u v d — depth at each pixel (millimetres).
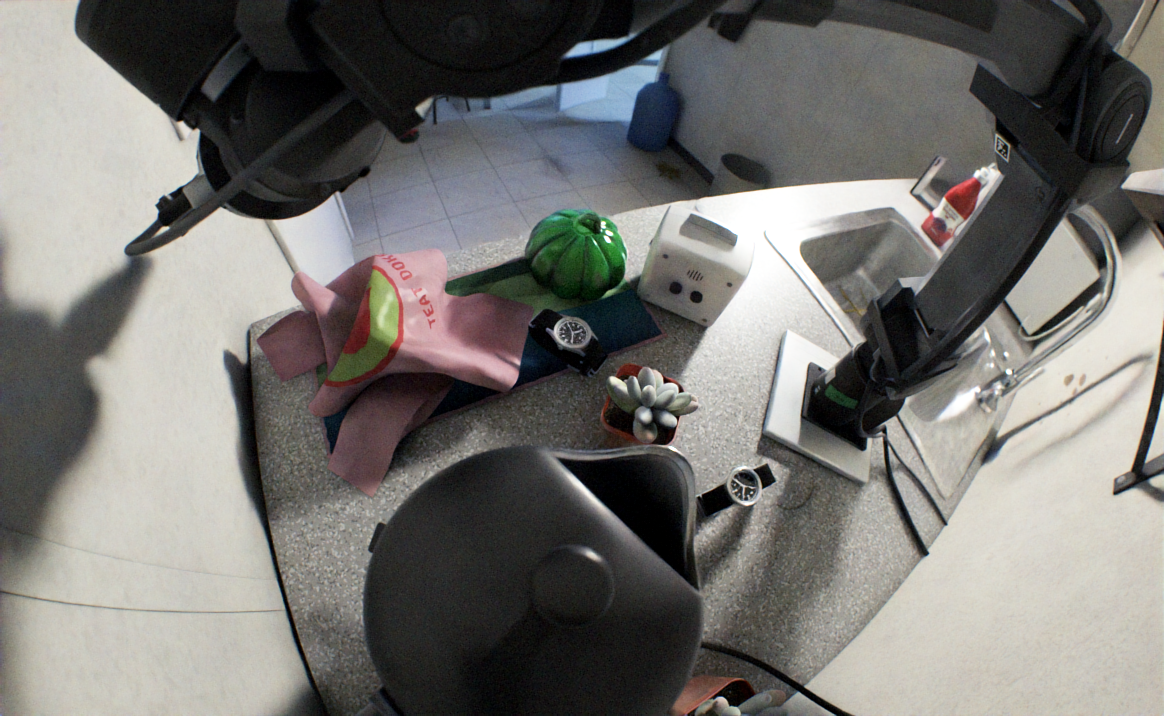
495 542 121
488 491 131
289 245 609
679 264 385
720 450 384
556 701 97
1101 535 110
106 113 141
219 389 298
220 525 230
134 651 96
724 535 342
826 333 481
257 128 85
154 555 146
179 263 262
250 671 178
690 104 2007
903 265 720
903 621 257
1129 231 360
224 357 323
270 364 374
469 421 373
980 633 160
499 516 126
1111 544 94
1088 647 63
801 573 326
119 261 173
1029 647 107
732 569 326
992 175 575
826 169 1435
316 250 894
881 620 288
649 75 3008
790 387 416
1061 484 201
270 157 87
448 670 99
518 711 95
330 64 77
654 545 178
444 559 117
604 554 124
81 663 60
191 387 250
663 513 160
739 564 329
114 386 154
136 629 105
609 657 106
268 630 226
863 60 1025
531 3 65
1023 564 177
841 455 380
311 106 95
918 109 932
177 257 259
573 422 384
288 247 602
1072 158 69
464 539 121
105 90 133
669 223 383
